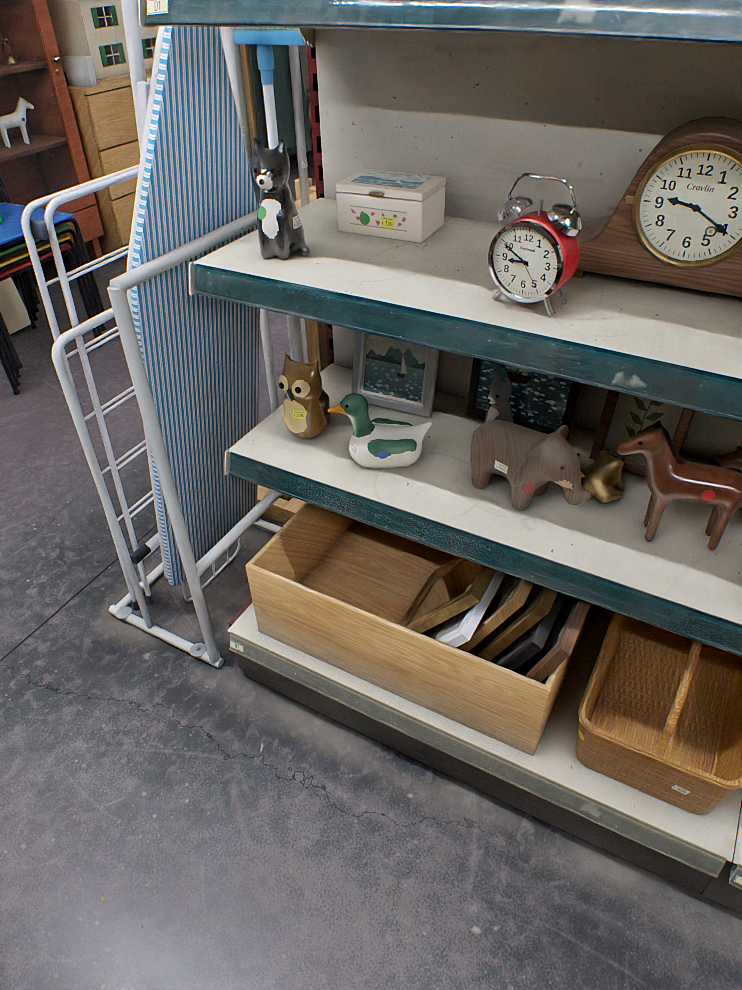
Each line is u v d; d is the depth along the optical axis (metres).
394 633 1.185
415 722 1.263
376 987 1.083
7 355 2.439
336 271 0.978
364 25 0.689
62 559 1.871
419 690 1.250
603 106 0.956
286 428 1.293
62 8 3.107
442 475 1.171
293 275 0.970
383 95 1.100
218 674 1.568
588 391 1.226
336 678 1.332
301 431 1.230
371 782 1.358
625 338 0.800
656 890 1.185
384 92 1.097
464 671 1.148
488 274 0.958
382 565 1.552
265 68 1.356
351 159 1.193
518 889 1.195
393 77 1.076
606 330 0.817
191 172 1.061
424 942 1.133
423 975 1.095
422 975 1.095
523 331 0.818
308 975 1.099
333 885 1.208
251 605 1.483
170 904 1.187
